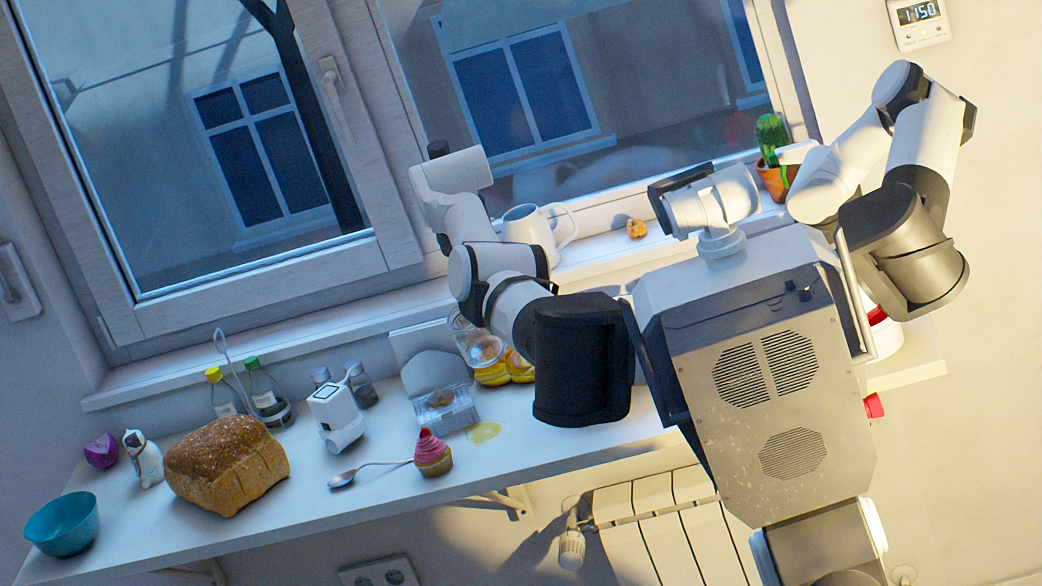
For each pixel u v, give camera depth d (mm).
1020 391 3093
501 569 3157
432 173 2379
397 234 2936
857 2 2757
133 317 2954
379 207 2912
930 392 3076
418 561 3134
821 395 1888
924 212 2012
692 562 3036
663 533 3004
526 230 2860
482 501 3089
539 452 2580
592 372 1978
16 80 2743
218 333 3006
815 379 1876
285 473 2692
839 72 2804
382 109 2858
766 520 1982
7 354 2874
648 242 2904
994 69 2827
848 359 1876
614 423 2606
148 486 2786
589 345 1968
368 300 2990
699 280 1998
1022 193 2927
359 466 2679
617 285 2928
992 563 3253
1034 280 3000
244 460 2629
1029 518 3216
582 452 2548
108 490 2818
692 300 1949
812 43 2779
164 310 2954
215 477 2586
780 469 1939
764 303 1895
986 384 3080
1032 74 2837
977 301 3006
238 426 2637
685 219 1969
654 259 2887
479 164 2397
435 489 2551
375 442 2743
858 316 1960
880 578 2024
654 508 2991
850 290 1947
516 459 2577
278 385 2950
